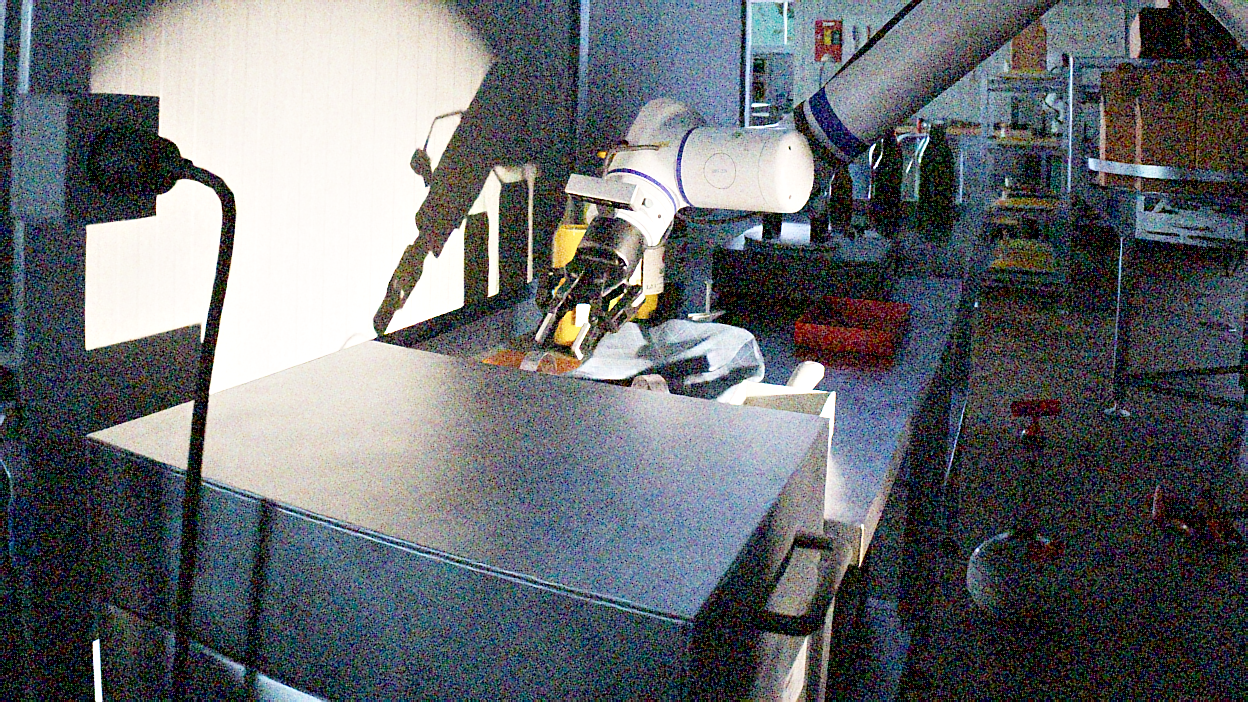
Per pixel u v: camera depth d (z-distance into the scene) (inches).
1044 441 84.46
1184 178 122.88
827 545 25.22
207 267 42.20
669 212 49.38
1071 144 145.86
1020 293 227.51
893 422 42.21
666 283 64.40
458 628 20.49
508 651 19.89
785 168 45.83
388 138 54.00
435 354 36.35
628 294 45.79
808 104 51.46
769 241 68.49
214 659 23.71
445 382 33.03
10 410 22.70
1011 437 133.01
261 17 45.43
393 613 21.28
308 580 22.44
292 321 46.93
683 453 26.89
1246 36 34.13
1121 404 143.98
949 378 76.23
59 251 24.23
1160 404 142.52
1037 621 80.37
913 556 70.35
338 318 49.99
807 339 54.83
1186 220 124.88
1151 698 69.36
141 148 22.19
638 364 48.67
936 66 47.02
